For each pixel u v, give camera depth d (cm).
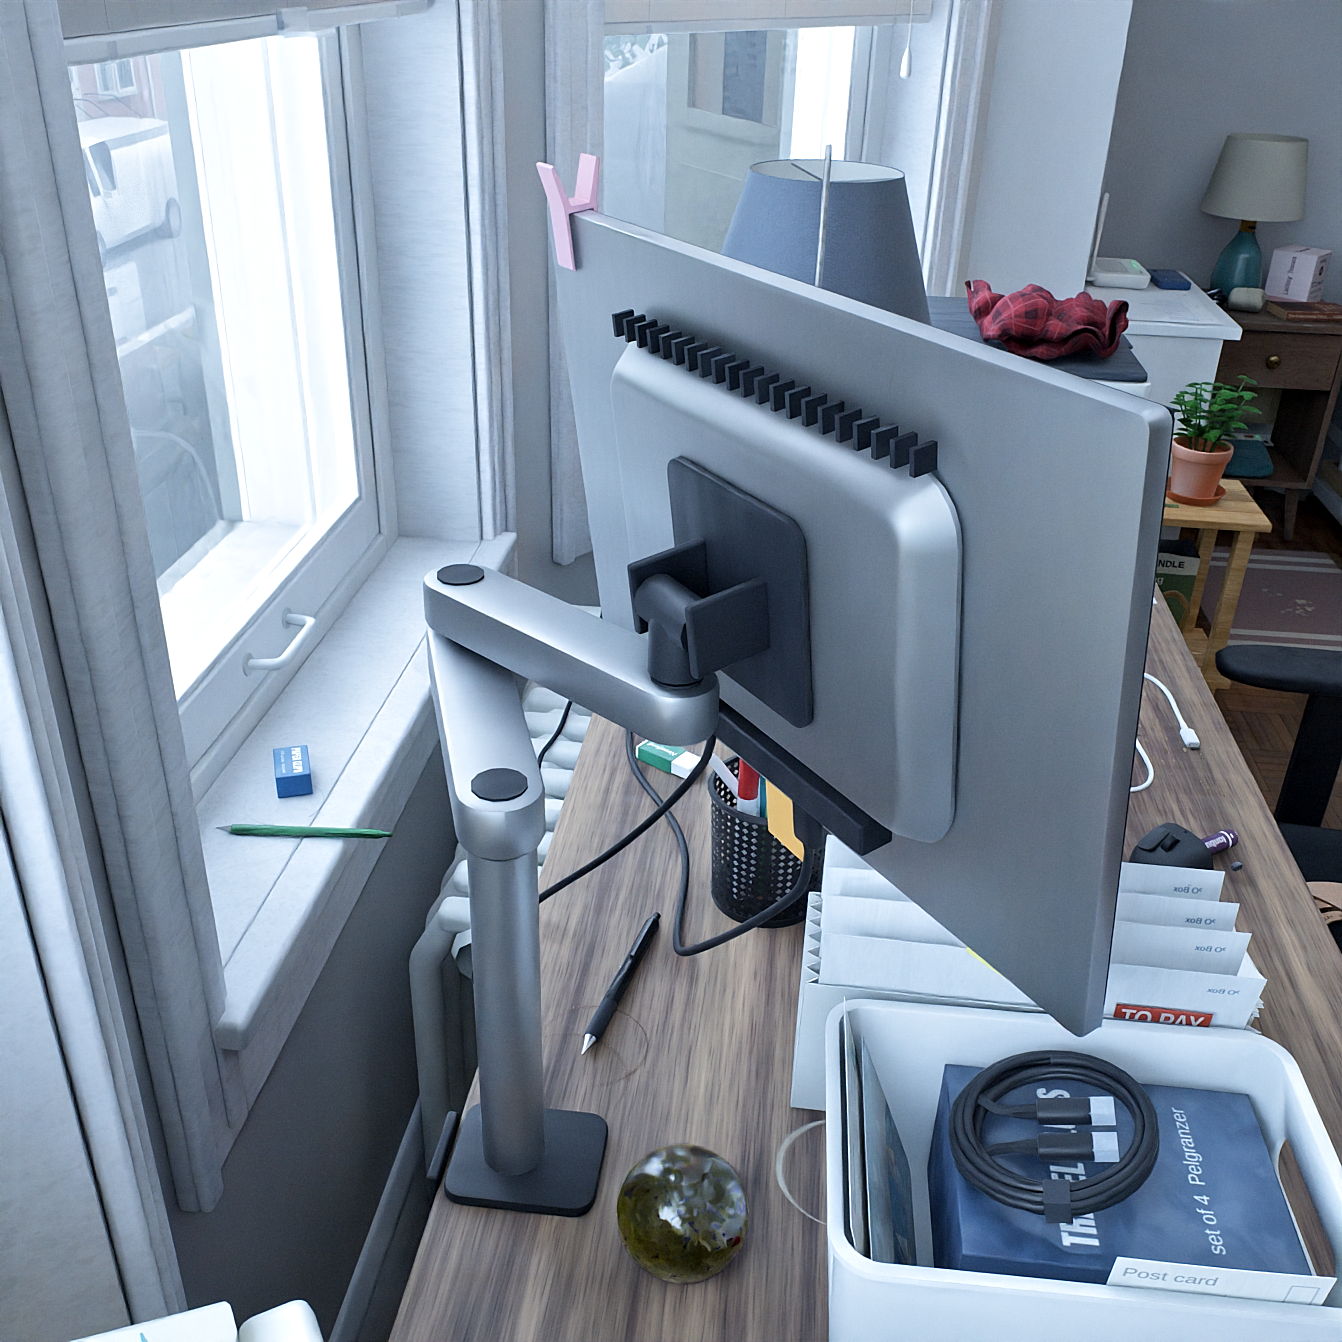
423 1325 67.5
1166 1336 58.5
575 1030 86.1
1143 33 343.8
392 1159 148.9
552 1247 71.7
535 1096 72.9
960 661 57.9
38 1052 53.2
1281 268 349.3
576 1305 68.7
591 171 74.1
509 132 160.7
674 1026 86.6
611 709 68.7
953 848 63.7
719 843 94.3
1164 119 352.7
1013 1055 70.2
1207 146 354.6
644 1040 85.4
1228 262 346.2
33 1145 55.0
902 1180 73.2
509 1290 69.4
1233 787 113.5
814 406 58.5
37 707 49.6
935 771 60.5
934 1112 74.7
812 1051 77.4
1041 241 251.4
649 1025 86.6
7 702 47.3
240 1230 105.3
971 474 52.9
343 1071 128.6
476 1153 76.1
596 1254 71.4
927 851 65.9
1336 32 338.9
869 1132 67.7
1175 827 102.0
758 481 62.4
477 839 63.5
